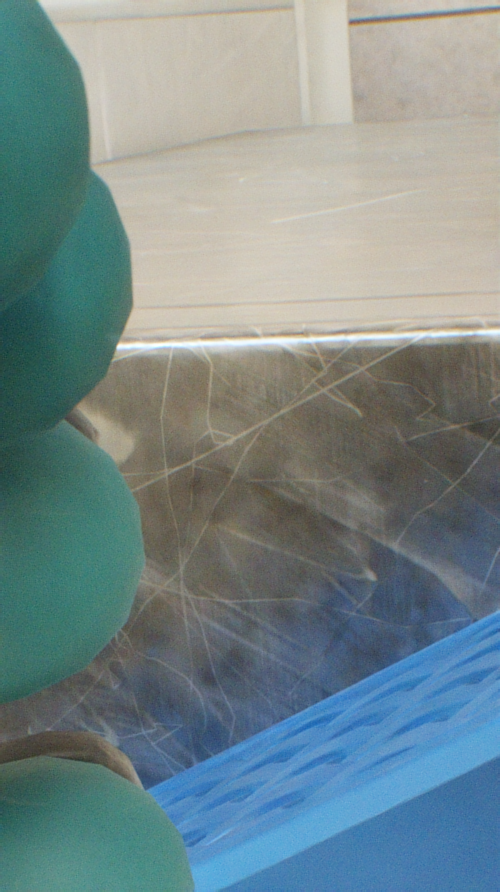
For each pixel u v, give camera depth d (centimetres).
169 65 99.5
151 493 37.2
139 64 96.0
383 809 25.4
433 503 35.9
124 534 9.7
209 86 104.7
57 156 6.1
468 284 39.9
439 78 118.4
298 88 118.2
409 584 36.5
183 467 36.9
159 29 98.2
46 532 9.3
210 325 37.3
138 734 38.8
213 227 55.7
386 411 35.6
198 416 36.5
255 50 111.1
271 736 37.4
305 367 35.8
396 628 36.8
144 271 46.6
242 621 37.5
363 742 30.3
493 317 35.3
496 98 117.9
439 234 49.3
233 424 36.4
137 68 95.8
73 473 9.5
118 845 10.2
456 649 35.6
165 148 95.9
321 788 27.8
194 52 102.6
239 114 109.0
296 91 117.8
